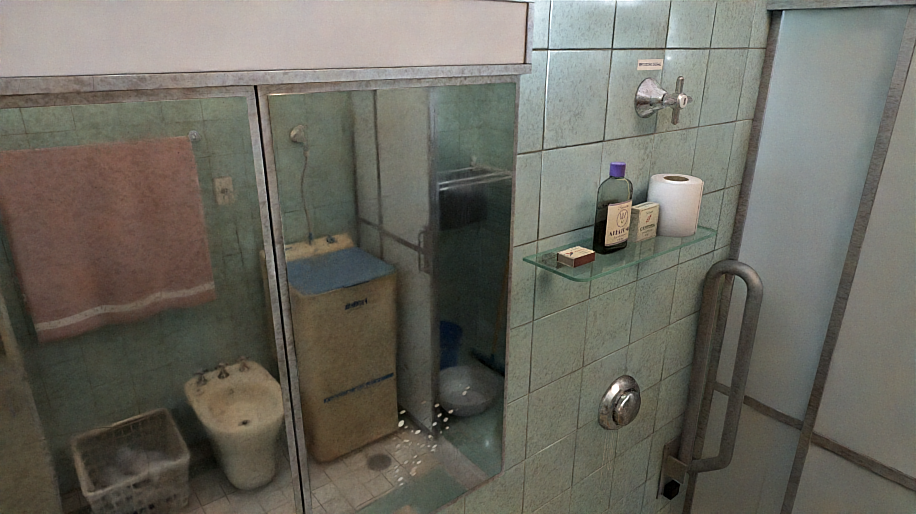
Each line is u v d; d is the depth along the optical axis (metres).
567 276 0.884
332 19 0.496
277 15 0.467
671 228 1.050
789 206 1.300
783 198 1.307
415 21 0.546
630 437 1.380
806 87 1.222
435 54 0.570
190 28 0.432
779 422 1.427
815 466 1.358
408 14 0.539
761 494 1.508
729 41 1.166
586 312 1.122
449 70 0.583
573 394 1.174
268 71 0.474
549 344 1.076
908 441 1.193
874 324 1.197
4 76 0.374
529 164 0.911
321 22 0.491
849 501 1.313
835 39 1.163
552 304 1.048
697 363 1.409
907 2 1.031
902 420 1.193
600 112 0.981
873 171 1.134
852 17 1.132
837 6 1.115
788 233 1.315
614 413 1.248
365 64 0.527
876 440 1.241
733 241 1.414
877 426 1.233
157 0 0.414
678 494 1.662
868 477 1.270
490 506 1.105
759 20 1.214
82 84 0.399
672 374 1.429
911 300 1.136
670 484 1.571
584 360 1.164
